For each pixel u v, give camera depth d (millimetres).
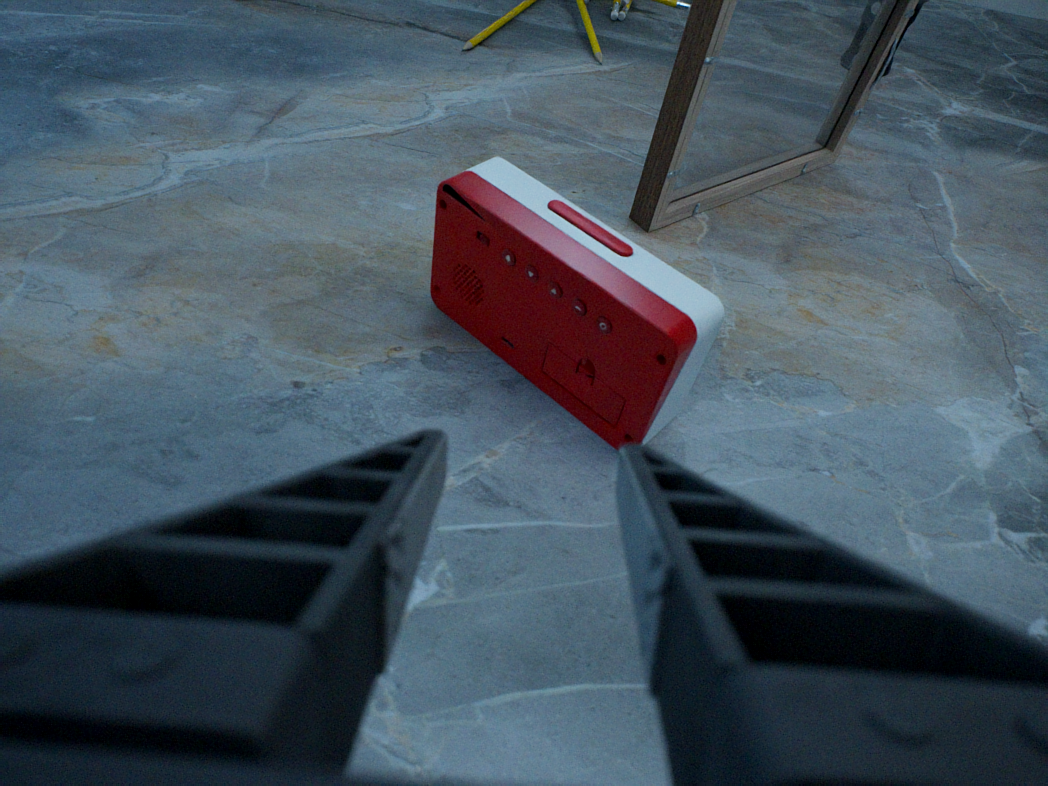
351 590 72
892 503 365
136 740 51
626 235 485
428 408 366
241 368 368
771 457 375
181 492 318
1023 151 645
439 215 368
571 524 333
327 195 471
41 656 56
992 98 712
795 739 53
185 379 358
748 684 59
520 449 357
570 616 303
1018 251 535
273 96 542
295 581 77
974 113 684
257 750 51
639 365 320
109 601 78
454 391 376
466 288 383
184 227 433
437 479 125
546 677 286
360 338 392
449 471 343
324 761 66
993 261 522
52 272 394
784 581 91
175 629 61
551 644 295
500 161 368
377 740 263
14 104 492
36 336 364
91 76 528
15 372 348
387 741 263
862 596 76
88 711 51
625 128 579
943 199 571
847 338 445
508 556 318
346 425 353
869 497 366
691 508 104
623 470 126
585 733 274
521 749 267
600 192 515
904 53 759
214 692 53
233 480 325
